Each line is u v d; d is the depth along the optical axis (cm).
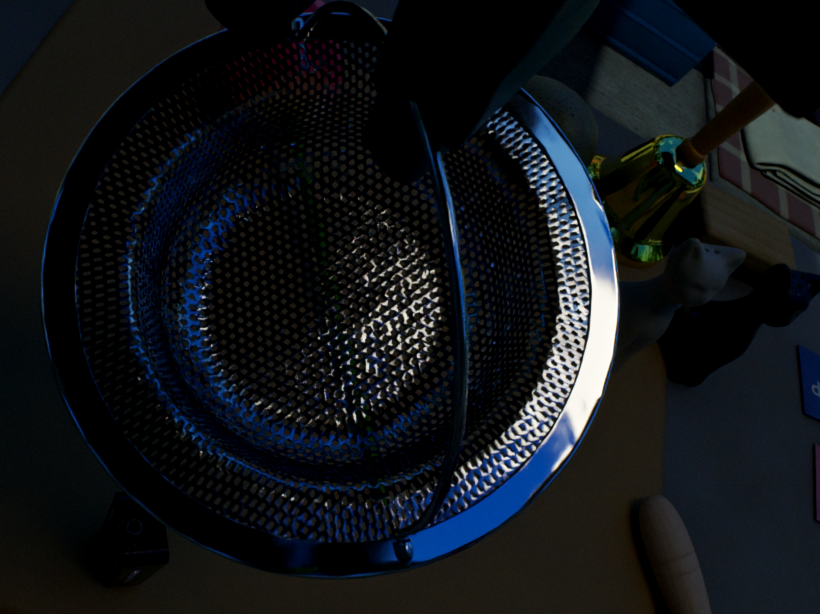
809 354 55.3
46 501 27.8
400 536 13.1
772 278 39.5
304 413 16.5
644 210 47.3
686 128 201.8
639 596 38.6
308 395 16.6
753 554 43.8
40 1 37.9
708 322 44.5
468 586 34.6
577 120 44.6
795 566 45.1
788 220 206.0
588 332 15.0
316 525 13.2
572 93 45.7
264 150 16.5
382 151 11.6
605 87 191.7
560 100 44.8
